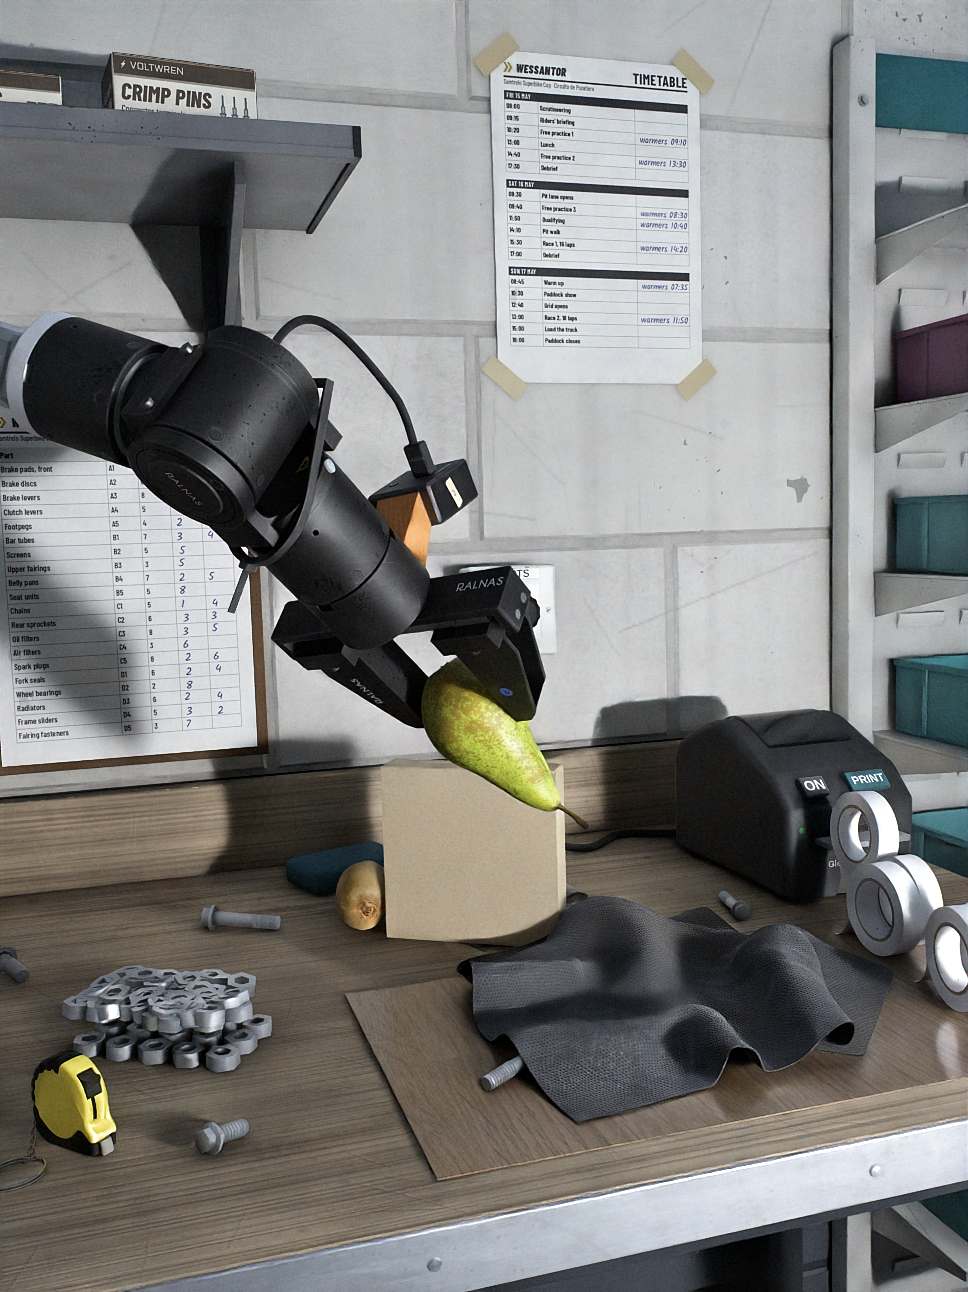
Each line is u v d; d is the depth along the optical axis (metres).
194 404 0.495
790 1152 0.560
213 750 1.032
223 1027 0.704
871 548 1.196
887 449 1.212
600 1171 0.547
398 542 0.578
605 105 1.107
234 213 0.861
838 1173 0.565
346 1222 0.513
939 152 1.199
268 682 1.068
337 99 1.042
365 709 1.094
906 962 0.787
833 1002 0.668
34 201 0.919
